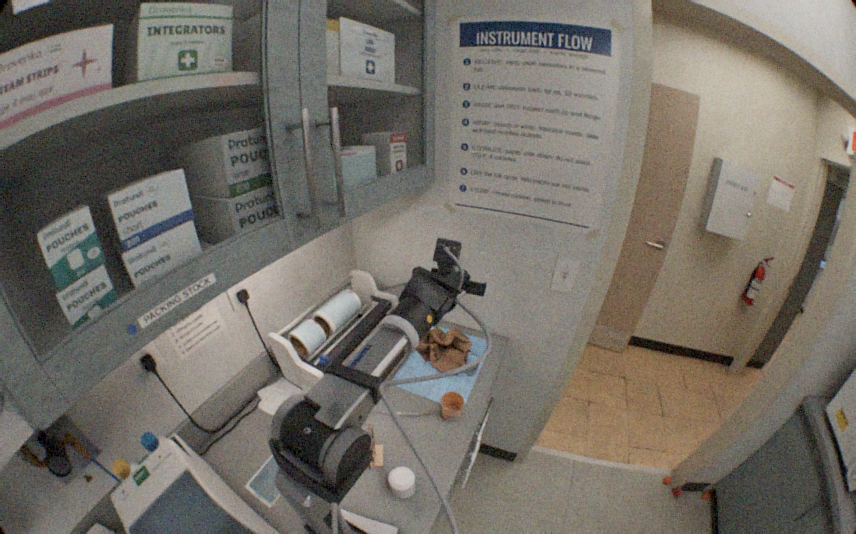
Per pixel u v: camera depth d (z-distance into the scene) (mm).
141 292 200
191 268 255
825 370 342
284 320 821
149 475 239
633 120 522
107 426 295
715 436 822
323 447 222
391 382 276
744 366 1499
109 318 164
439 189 833
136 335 195
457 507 1123
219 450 534
